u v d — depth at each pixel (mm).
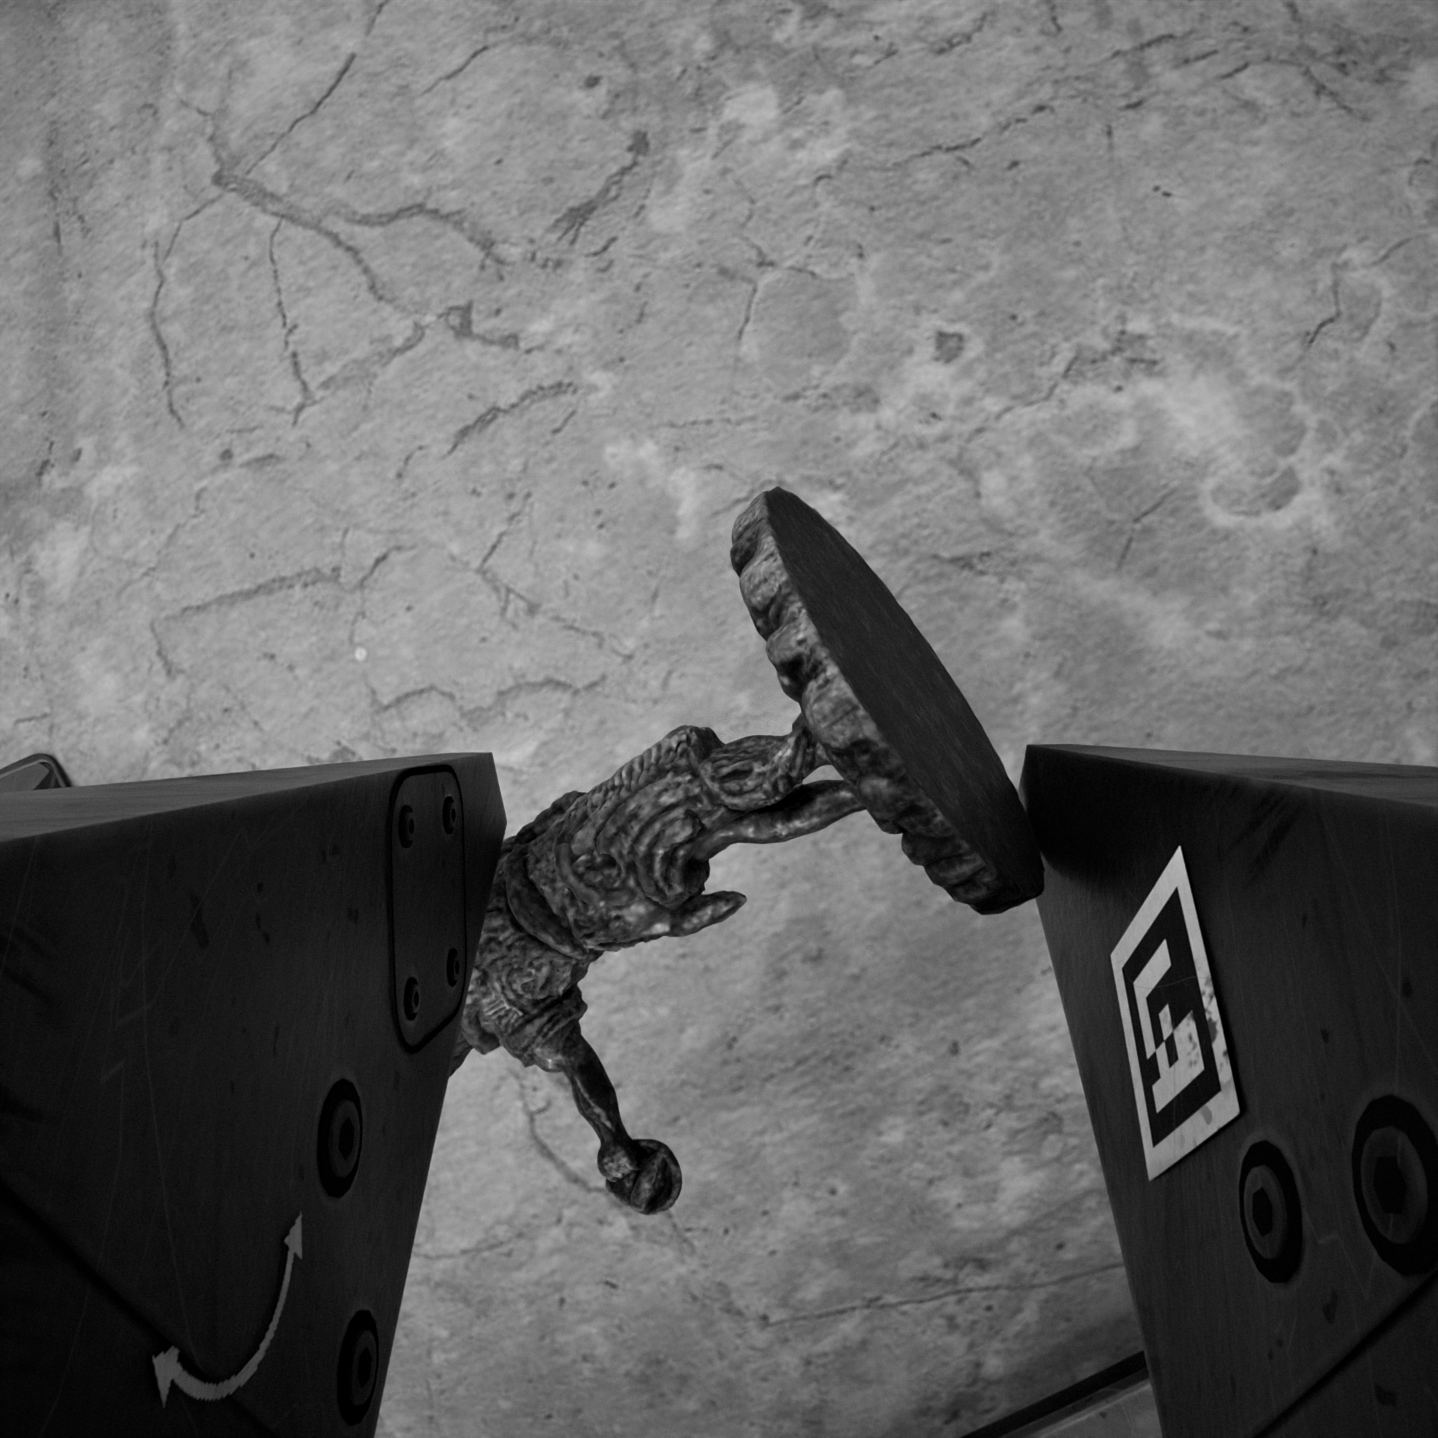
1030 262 253
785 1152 254
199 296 281
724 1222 256
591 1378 259
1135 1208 82
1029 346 253
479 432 269
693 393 263
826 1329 252
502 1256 262
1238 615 245
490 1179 263
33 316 289
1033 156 254
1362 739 240
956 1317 248
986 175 255
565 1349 260
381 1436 265
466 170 272
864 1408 250
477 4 274
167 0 287
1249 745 244
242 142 281
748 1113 256
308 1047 69
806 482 259
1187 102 249
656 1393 256
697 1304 256
